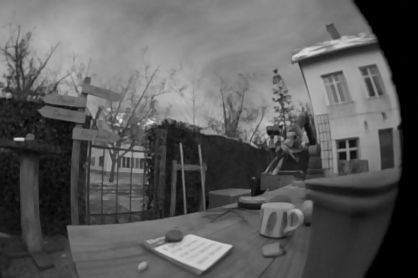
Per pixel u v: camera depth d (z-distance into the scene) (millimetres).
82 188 1798
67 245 1372
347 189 65
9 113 1351
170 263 221
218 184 3440
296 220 347
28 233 961
